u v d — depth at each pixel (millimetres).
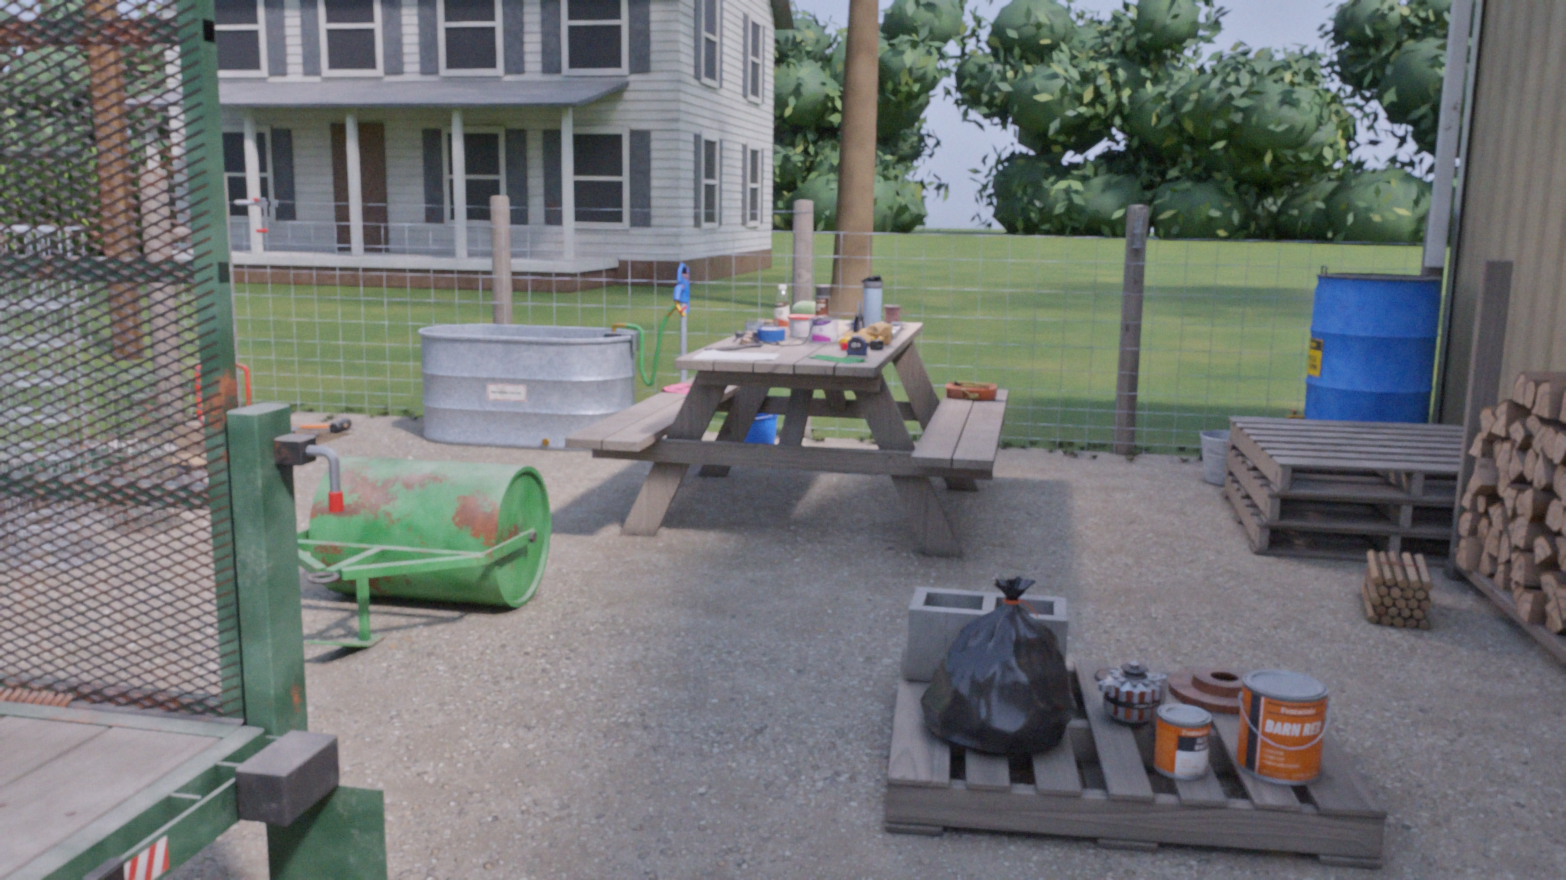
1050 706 2724
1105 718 2981
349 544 3862
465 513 3932
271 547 1900
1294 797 2592
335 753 1879
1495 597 4164
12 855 1555
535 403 6743
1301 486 4880
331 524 4003
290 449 1887
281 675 1942
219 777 1821
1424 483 5056
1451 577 4597
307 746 1842
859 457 4773
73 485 1950
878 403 4762
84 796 1710
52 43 1833
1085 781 2896
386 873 1917
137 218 1847
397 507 3977
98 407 1913
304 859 1941
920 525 4812
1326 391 6132
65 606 1985
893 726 2923
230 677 1949
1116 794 2599
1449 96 6199
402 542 3957
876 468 4767
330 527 4003
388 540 3966
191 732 1917
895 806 2676
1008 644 2748
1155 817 2608
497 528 3912
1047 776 2672
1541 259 5317
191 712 1980
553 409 6728
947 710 2784
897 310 6034
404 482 4026
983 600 3246
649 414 5268
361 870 1924
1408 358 5948
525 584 4191
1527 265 5468
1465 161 6345
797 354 4776
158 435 1905
